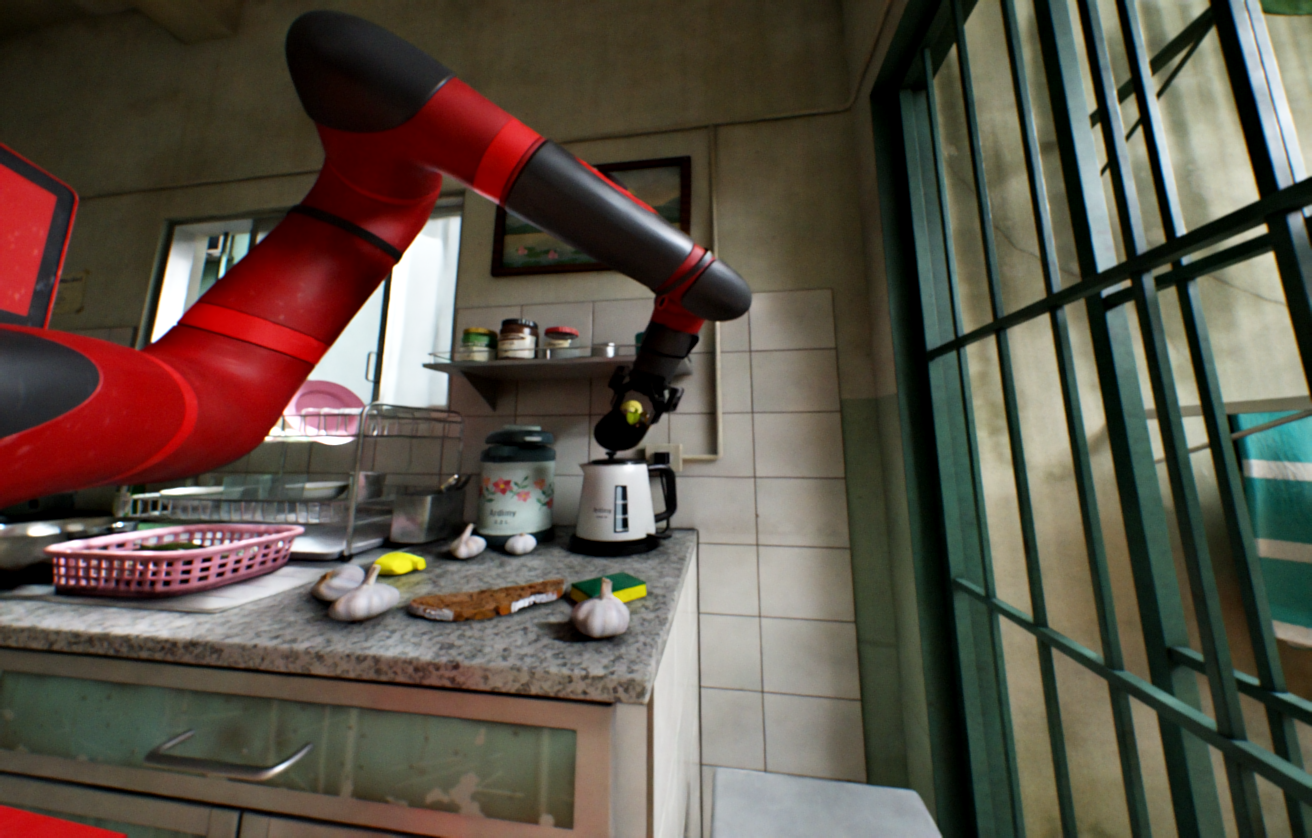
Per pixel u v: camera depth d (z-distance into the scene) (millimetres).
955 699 701
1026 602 811
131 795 404
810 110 1030
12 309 279
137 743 410
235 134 1333
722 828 514
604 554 696
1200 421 816
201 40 1421
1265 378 811
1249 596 380
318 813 374
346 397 931
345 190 423
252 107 1340
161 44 1456
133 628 429
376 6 1329
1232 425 723
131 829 403
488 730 362
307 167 1265
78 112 1464
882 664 831
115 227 1347
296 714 390
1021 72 531
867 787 574
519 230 1108
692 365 978
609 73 1155
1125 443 487
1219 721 329
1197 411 706
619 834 353
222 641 400
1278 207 284
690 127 1079
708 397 960
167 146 1370
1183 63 723
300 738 386
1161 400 366
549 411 1013
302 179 1260
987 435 869
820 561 870
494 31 1240
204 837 391
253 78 1361
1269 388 808
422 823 359
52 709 430
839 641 841
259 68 1364
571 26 1200
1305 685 730
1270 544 672
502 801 351
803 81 1062
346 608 430
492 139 335
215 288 363
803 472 903
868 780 804
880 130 881
